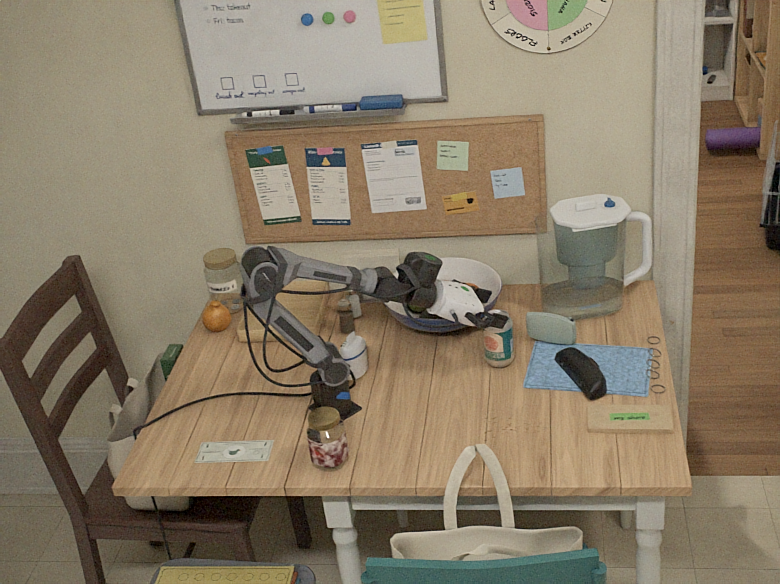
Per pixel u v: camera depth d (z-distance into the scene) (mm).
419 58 2465
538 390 2269
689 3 2326
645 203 2598
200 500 2521
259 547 3010
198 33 2497
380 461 2119
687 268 2655
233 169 2663
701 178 4758
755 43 4962
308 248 2775
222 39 2497
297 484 2085
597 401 2215
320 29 2457
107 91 2612
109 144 2686
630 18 2372
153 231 2803
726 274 4026
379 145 2586
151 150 2681
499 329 2297
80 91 2620
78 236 2839
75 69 2591
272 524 3087
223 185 2708
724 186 4666
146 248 2833
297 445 2199
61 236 2845
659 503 2048
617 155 2542
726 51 5548
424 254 2203
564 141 2540
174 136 2653
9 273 2927
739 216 4413
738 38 5322
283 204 2701
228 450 2199
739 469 3084
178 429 2283
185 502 2473
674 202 2569
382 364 2415
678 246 2628
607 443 2095
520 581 1684
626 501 2077
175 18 2495
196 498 2529
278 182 2670
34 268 2909
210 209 2749
